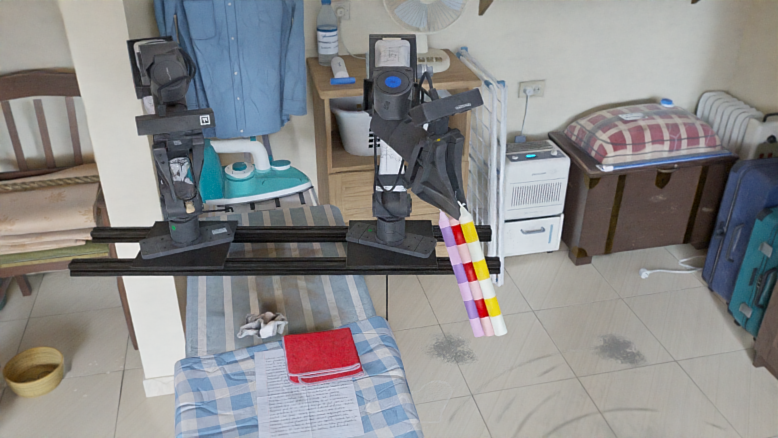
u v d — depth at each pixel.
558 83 3.228
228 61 2.452
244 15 2.387
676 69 3.335
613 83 3.294
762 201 2.590
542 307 2.902
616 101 3.347
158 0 2.290
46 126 2.627
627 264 3.184
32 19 2.596
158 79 1.160
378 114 1.089
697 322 2.822
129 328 2.601
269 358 1.289
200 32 2.367
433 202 1.065
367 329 1.363
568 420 2.362
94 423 2.340
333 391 1.216
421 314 2.858
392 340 1.342
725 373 2.564
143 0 2.283
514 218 3.085
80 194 2.450
